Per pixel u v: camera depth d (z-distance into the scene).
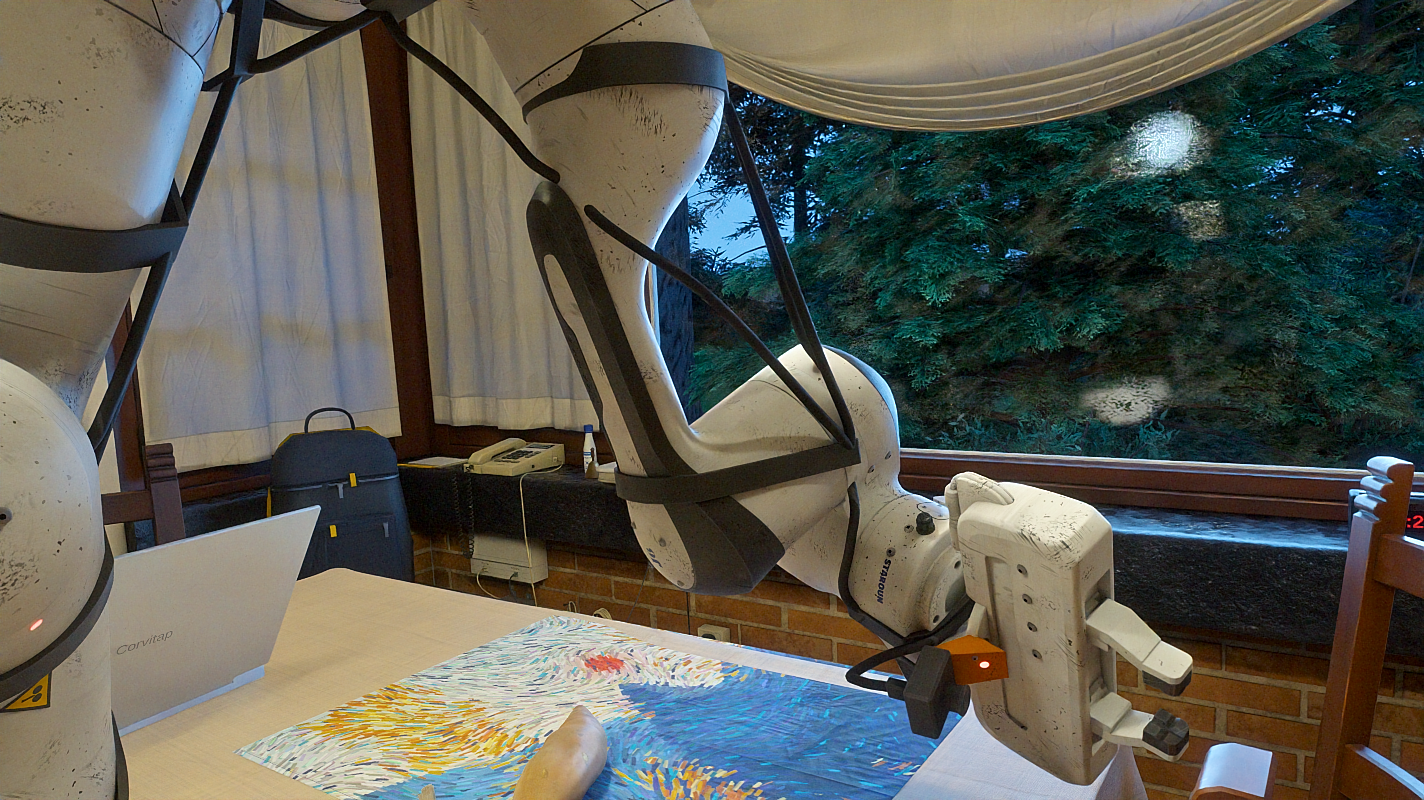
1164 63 1.566
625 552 2.377
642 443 0.507
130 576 0.830
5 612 0.287
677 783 0.787
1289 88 10.474
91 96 0.348
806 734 0.866
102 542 0.353
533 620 1.229
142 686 0.919
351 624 1.246
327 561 2.162
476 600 1.317
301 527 0.991
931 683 0.497
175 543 0.855
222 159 2.251
